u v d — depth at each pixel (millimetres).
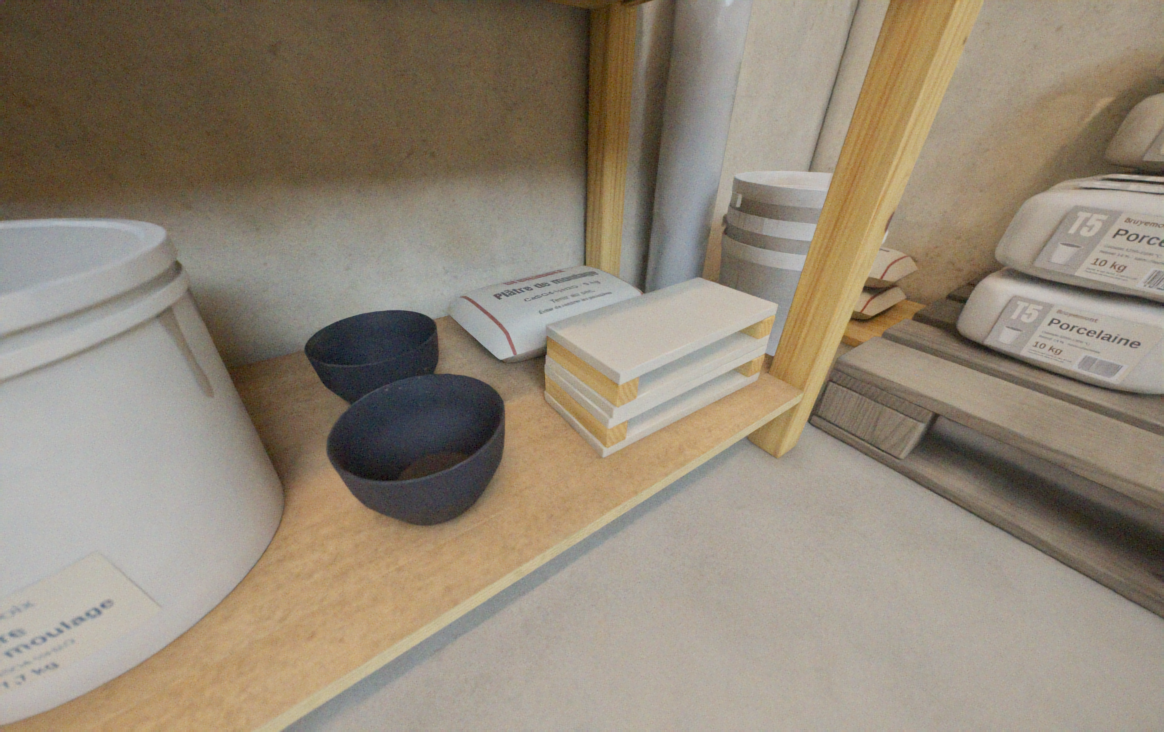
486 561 354
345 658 290
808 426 728
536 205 814
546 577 485
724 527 547
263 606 320
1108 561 484
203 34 469
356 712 374
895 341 733
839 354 954
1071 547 500
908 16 375
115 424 236
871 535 538
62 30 415
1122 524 555
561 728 365
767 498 589
